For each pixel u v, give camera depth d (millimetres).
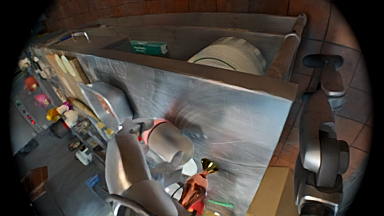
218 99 250
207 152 375
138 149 194
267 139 242
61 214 2423
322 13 639
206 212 677
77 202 2687
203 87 252
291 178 1373
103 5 1472
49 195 2682
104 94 388
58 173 3202
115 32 909
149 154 676
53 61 631
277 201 1196
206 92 255
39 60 901
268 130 230
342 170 330
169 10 1117
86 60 459
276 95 194
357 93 738
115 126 492
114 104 401
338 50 691
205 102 271
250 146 275
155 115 412
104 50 435
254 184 344
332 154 338
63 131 2630
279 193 1242
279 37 462
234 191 424
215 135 314
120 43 517
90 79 539
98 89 412
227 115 260
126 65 344
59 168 3263
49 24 2657
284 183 1288
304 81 894
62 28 2385
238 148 298
